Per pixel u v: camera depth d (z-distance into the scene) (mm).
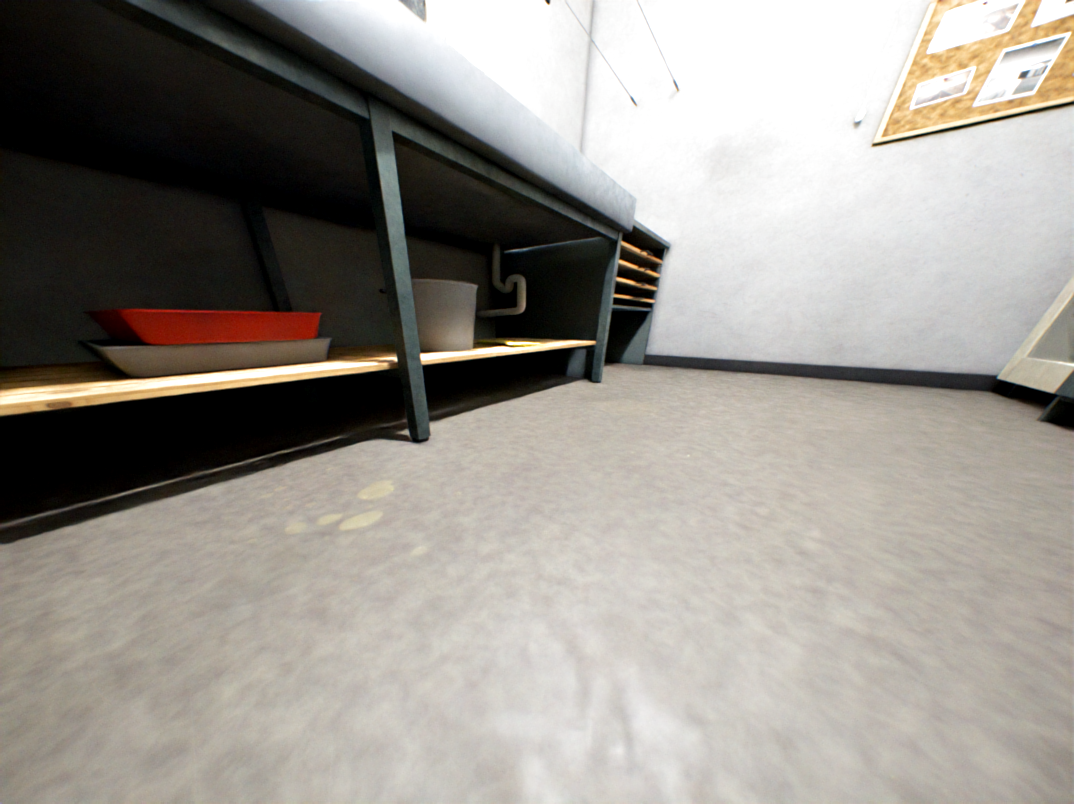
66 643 293
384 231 574
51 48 411
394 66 475
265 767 213
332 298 1126
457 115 571
